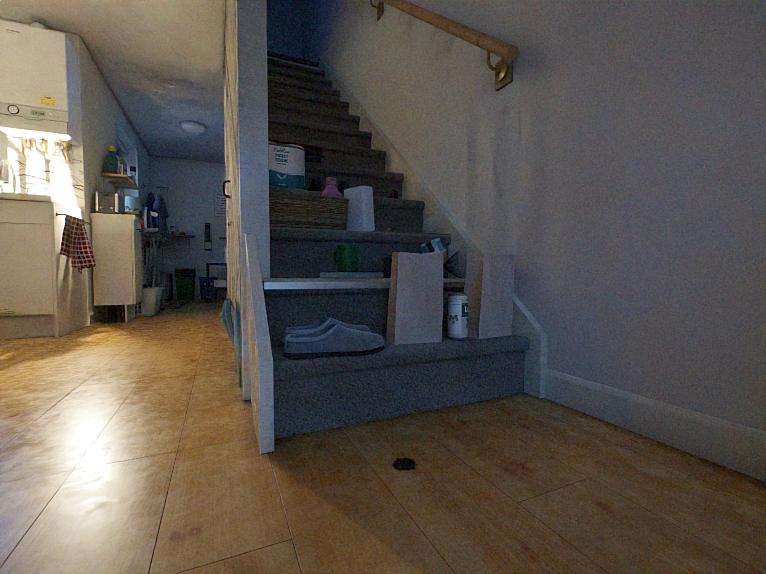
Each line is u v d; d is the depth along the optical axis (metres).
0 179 2.769
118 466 0.768
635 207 0.924
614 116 0.968
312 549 0.535
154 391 1.258
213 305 4.680
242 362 1.157
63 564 0.509
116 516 0.609
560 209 1.126
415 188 1.884
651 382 0.897
